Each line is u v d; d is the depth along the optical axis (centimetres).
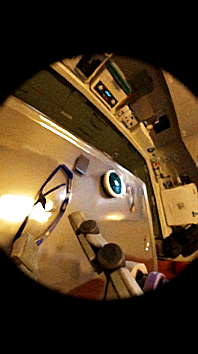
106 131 100.4
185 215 91.9
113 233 25.0
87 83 68.9
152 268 34.4
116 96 71.7
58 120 86.8
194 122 104.1
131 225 32.8
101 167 30.6
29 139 16.5
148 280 15.9
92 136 106.5
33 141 17.0
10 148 13.6
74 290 13.0
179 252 78.3
